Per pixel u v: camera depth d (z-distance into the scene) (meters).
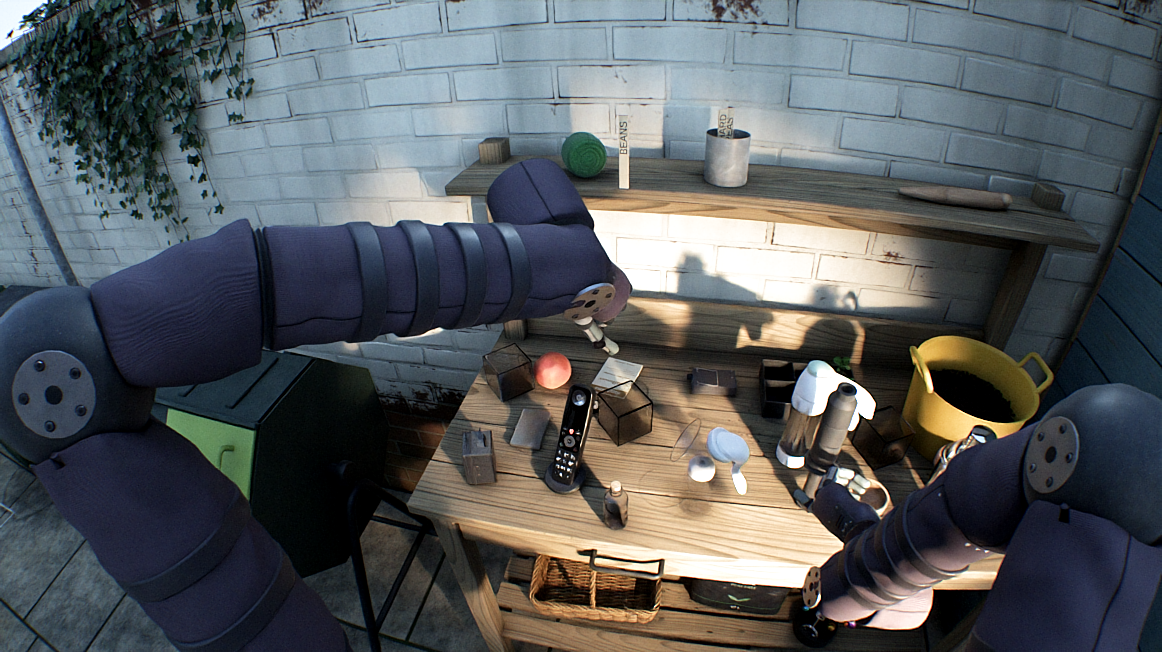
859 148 0.932
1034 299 0.997
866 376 1.109
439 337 1.470
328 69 1.067
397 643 1.486
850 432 0.978
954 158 0.886
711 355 1.203
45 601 1.440
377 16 0.976
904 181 0.898
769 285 1.154
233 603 0.243
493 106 1.054
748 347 1.187
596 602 1.338
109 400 0.202
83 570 1.589
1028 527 0.217
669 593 1.352
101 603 1.484
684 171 0.940
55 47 1.054
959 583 0.782
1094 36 0.659
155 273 0.225
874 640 1.165
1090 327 0.911
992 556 0.712
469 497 0.910
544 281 0.378
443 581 1.674
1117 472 0.176
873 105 0.877
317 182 1.254
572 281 0.392
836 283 1.113
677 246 1.152
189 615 0.228
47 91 1.188
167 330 0.220
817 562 0.760
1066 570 0.185
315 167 1.227
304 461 1.052
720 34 0.877
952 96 0.822
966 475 0.298
